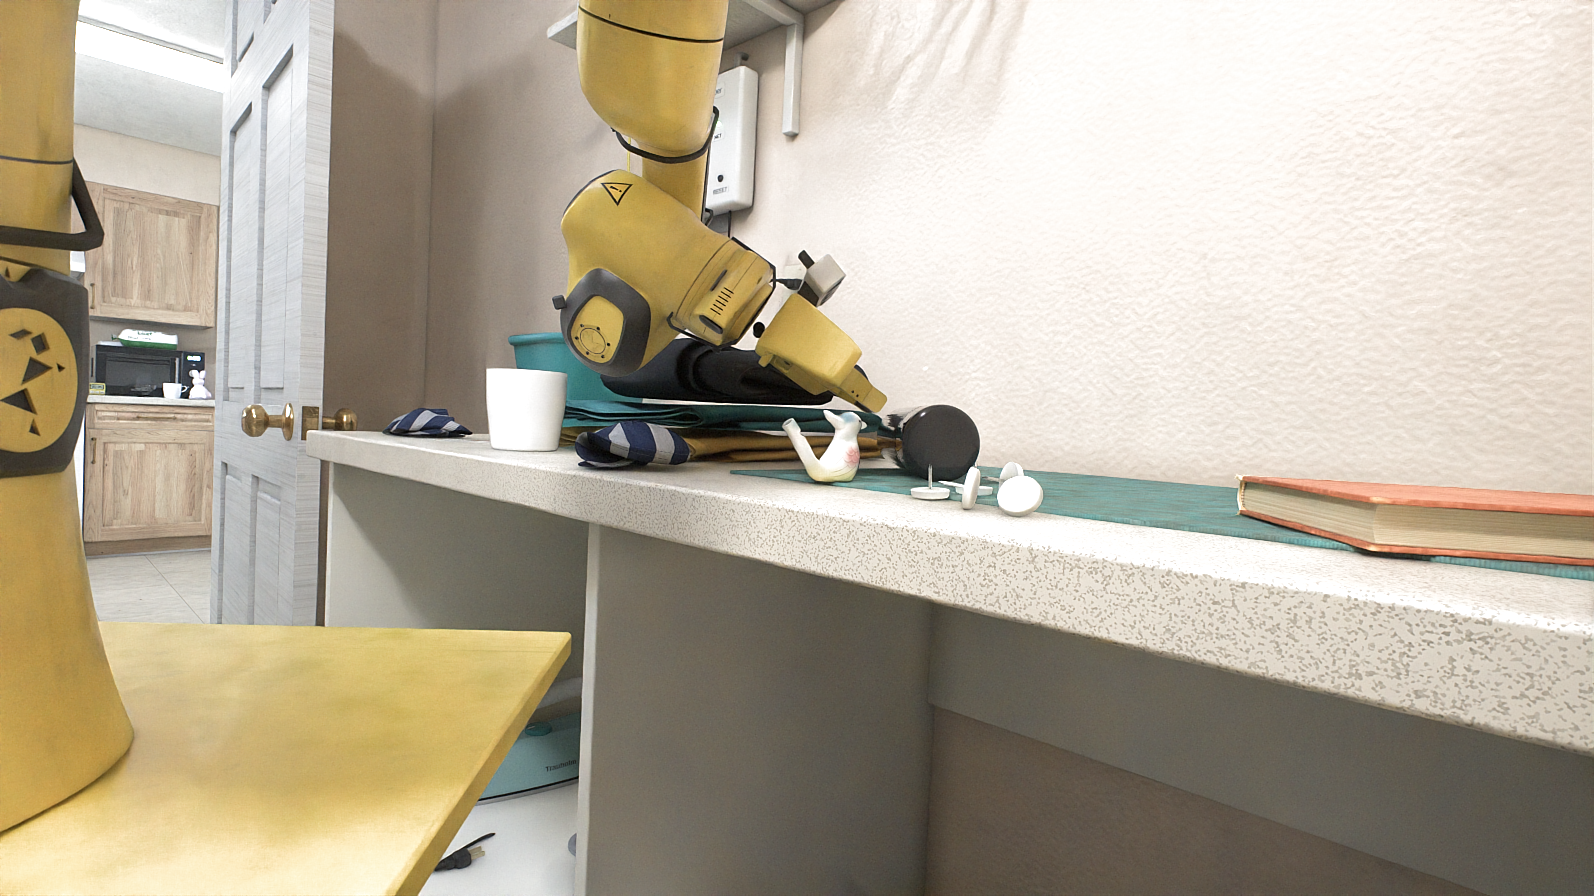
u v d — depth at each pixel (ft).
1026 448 3.022
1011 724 2.982
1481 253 2.103
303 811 0.663
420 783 0.721
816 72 3.821
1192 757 2.533
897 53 3.478
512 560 4.330
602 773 2.091
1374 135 2.270
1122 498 1.837
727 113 4.061
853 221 3.645
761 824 2.554
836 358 1.948
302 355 4.081
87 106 13.300
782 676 2.589
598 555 2.049
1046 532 1.185
